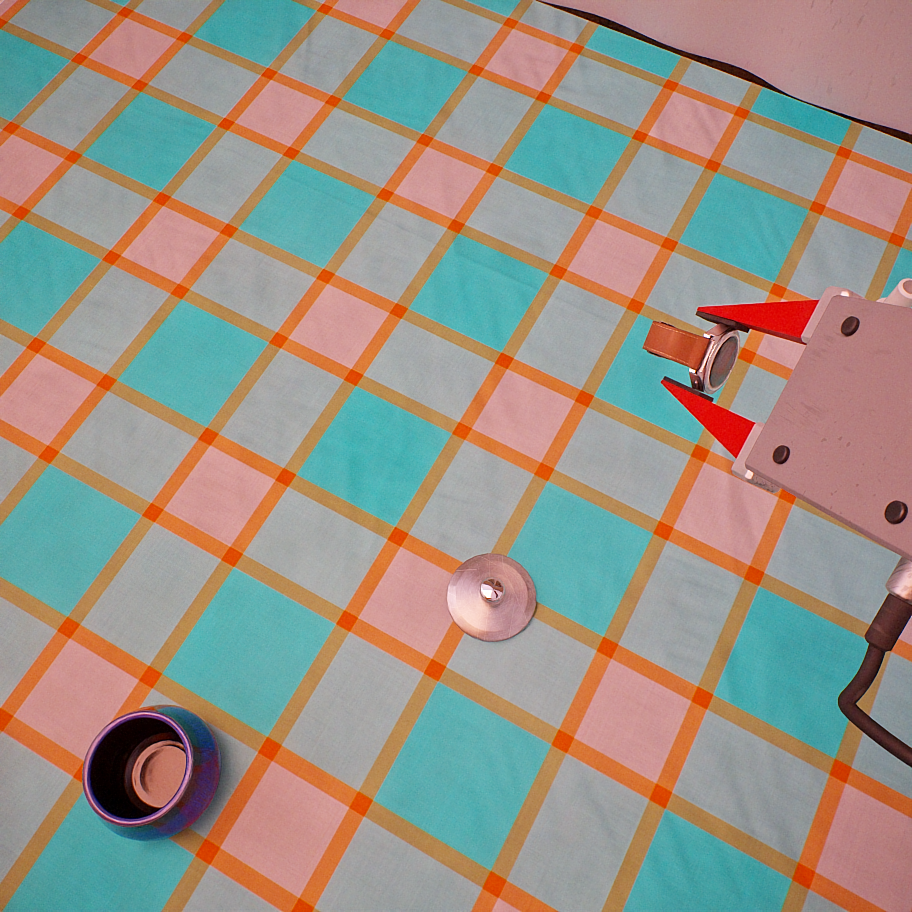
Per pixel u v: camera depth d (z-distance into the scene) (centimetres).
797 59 83.0
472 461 70.5
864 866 58.7
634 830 59.5
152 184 81.7
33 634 64.8
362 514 68.7
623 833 59.5
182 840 59.2
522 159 83.0
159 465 70.3
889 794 60.5
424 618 65.4
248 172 82.3
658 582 66.5
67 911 57.5
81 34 89.5
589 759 61.4
